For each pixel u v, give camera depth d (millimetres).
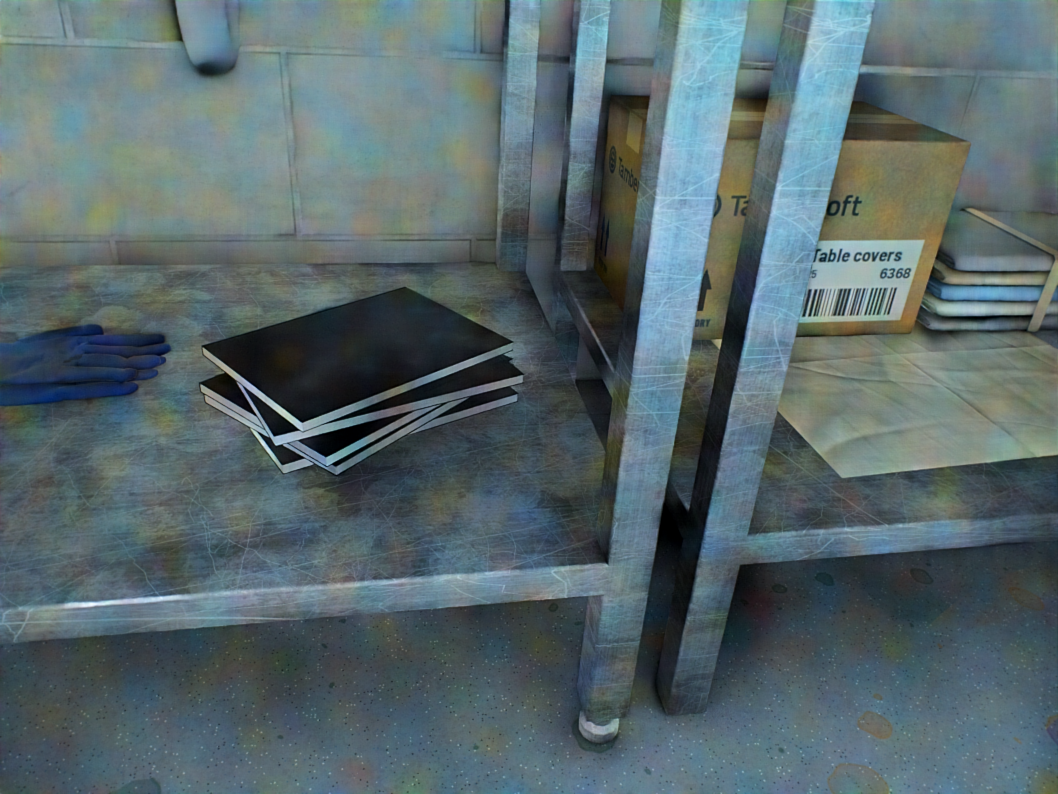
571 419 752
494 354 771
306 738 675
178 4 614
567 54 995
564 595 591
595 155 1003
